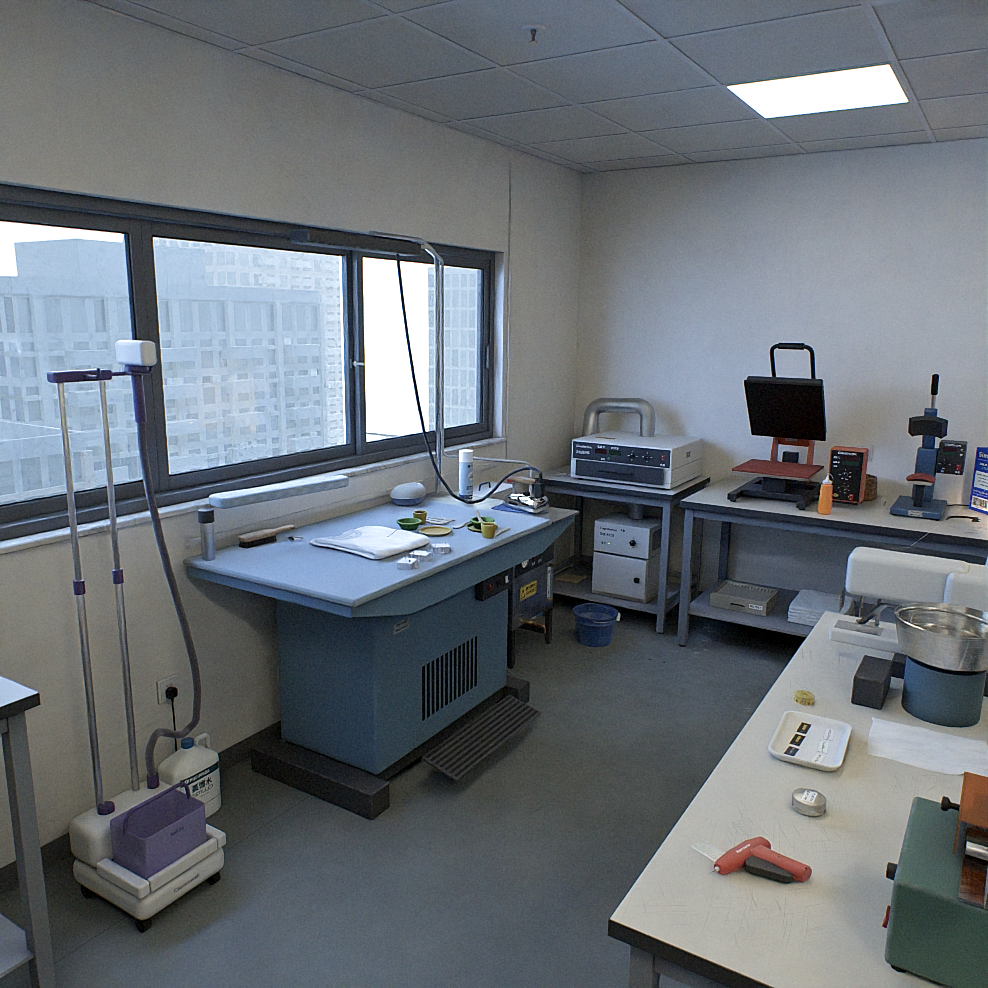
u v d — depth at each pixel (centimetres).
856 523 383.2
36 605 247.4
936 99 328.4
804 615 420.8
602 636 440.1
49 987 202.9
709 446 492.6
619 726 356.0
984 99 328.8
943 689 193.3
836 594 468.2
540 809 294.9
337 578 266.6
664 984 217.8
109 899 236.5
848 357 444.1
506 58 284.7
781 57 279.7
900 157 415.7
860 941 126.6
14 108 225.4
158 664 286.8
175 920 238.6
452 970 221.6
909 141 406.3
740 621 426.0
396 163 360.3
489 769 320.7
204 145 277.5
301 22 252.3
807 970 120.8
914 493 399.9
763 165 450.3
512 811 293.5
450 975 219.9
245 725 324.8
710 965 122.3
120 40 248.4
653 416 485.2
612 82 311.5
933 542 370.6
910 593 219.5
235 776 313.6
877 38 259.9
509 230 442.4
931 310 419.8
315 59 288.3
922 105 339.0
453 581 293.9
